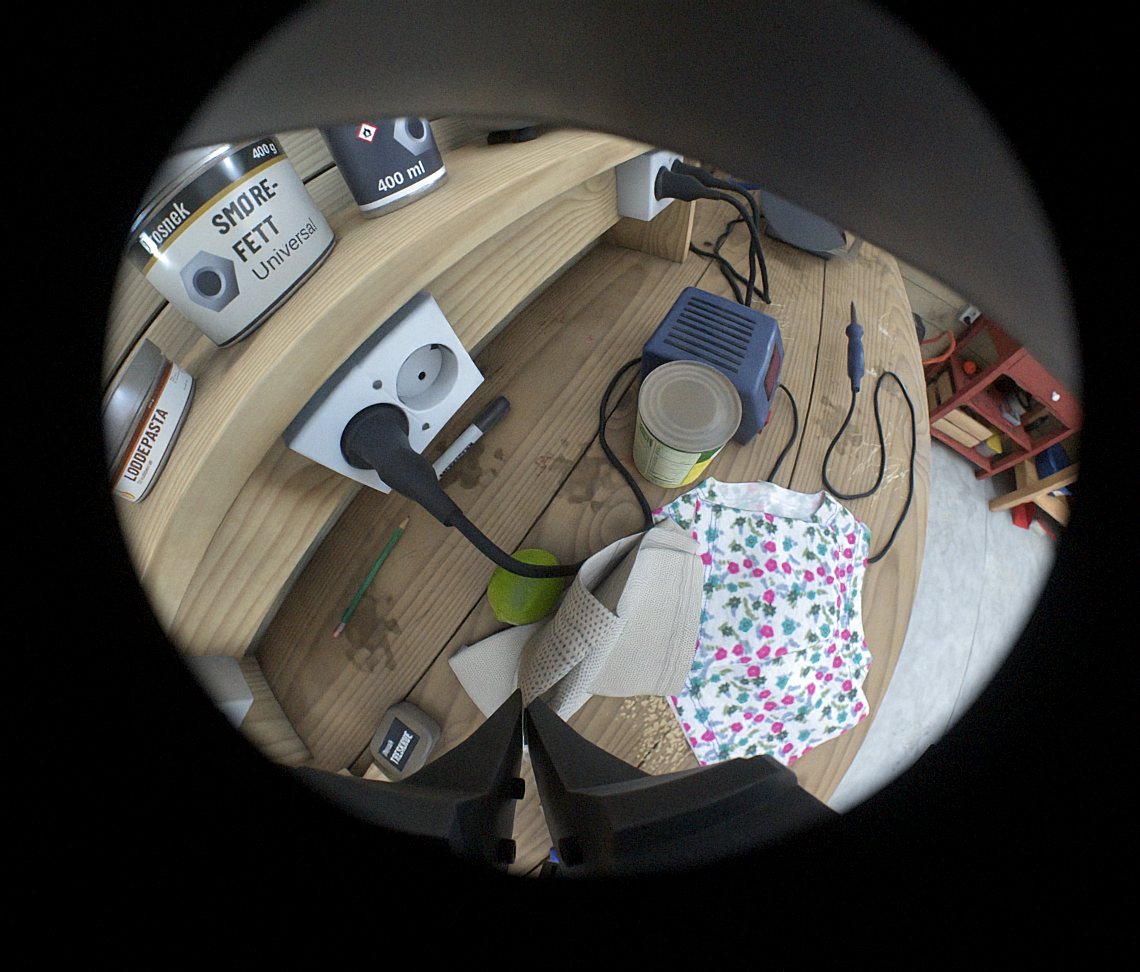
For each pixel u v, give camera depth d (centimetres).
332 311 8.1
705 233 51.5
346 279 8.8
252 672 13.5
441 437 31.9
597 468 28.7
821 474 25.6
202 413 6.1
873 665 14.3
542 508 27.0
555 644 7.3
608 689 16.9
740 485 26.1
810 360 33.4
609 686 17.0
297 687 15.0
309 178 13.2
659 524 24.0
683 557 21.5
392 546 24.8
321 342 8.2
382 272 9.2
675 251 44.7
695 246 48.9
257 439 6.8
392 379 12.3
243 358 7.4
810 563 19.9
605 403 32.0
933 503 88.1
